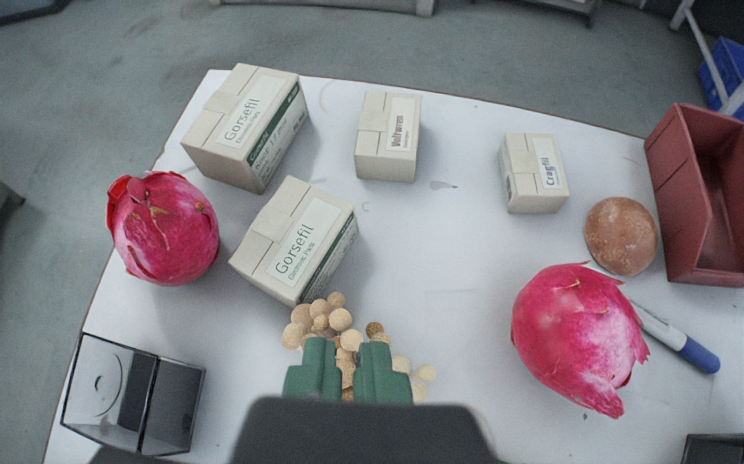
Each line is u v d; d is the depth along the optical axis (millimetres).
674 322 300
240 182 369
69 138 1474
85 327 330
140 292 344
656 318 287
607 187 362
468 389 294
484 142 391
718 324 293
